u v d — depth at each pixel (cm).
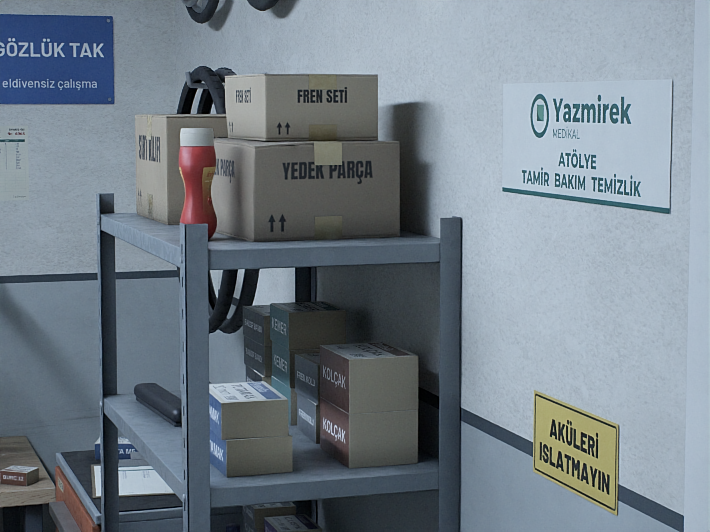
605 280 207.1
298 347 291.5
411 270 276.8
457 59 253.4
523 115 229.6
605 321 207.5
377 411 258.6
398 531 287.7
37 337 454.7
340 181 258.3
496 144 239.6
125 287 461.2
